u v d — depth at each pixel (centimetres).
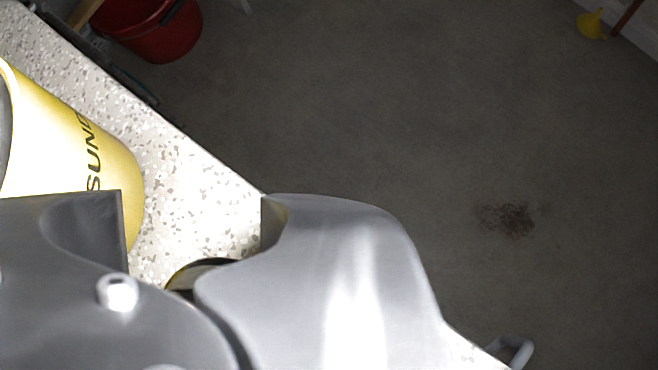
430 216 108.6
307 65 120.8
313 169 114.4
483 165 109.8
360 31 121.4
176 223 21.0
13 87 12.6
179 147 21.8
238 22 126.4
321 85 119.1
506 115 111.8
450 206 108.6
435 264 106.0
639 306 96.8
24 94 13.0
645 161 104.6
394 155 112.9
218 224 20.7
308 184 113.7
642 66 110.2
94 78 23.4
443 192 109.5
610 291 98.9
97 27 103.8
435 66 116.8
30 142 12.7
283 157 115.9
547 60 113.8
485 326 101.4
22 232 5.4
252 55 123.4
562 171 107.0
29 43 24.8
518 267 103.4
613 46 112.5
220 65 123.9
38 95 14.1
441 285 104.8
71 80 23.6
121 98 22.8
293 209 7.5
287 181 114.5
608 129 107.8
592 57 112.5
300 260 5.2
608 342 96.0
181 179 21.4
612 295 98.6
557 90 111.7
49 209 6.8
